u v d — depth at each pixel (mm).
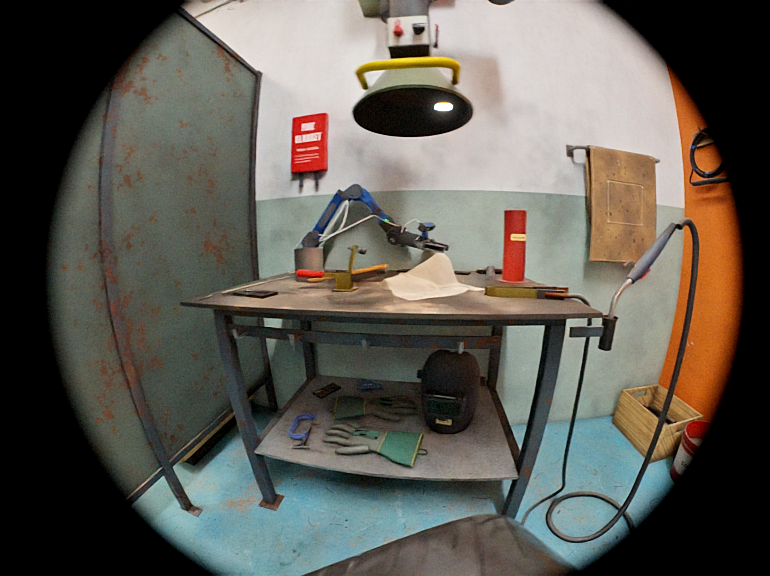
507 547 231
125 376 581
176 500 711
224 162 1032
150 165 664
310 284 861
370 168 1187
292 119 1155
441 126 646
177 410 772
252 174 1226
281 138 1214
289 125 1199
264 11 1098
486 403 1047
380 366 1332
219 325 685
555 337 574
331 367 1369
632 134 983
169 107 685
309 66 1135
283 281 927
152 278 715
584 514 678
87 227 476
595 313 477
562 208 1102
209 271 995
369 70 390
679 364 532
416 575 184
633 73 915
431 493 904
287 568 555
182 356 833
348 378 1291
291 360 1396
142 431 606
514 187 1119
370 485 952
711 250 831
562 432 1172
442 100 524
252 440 753
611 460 902
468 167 1132
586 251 1116
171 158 746
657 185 1002
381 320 619
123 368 577
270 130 1214
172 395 761
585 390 1216
